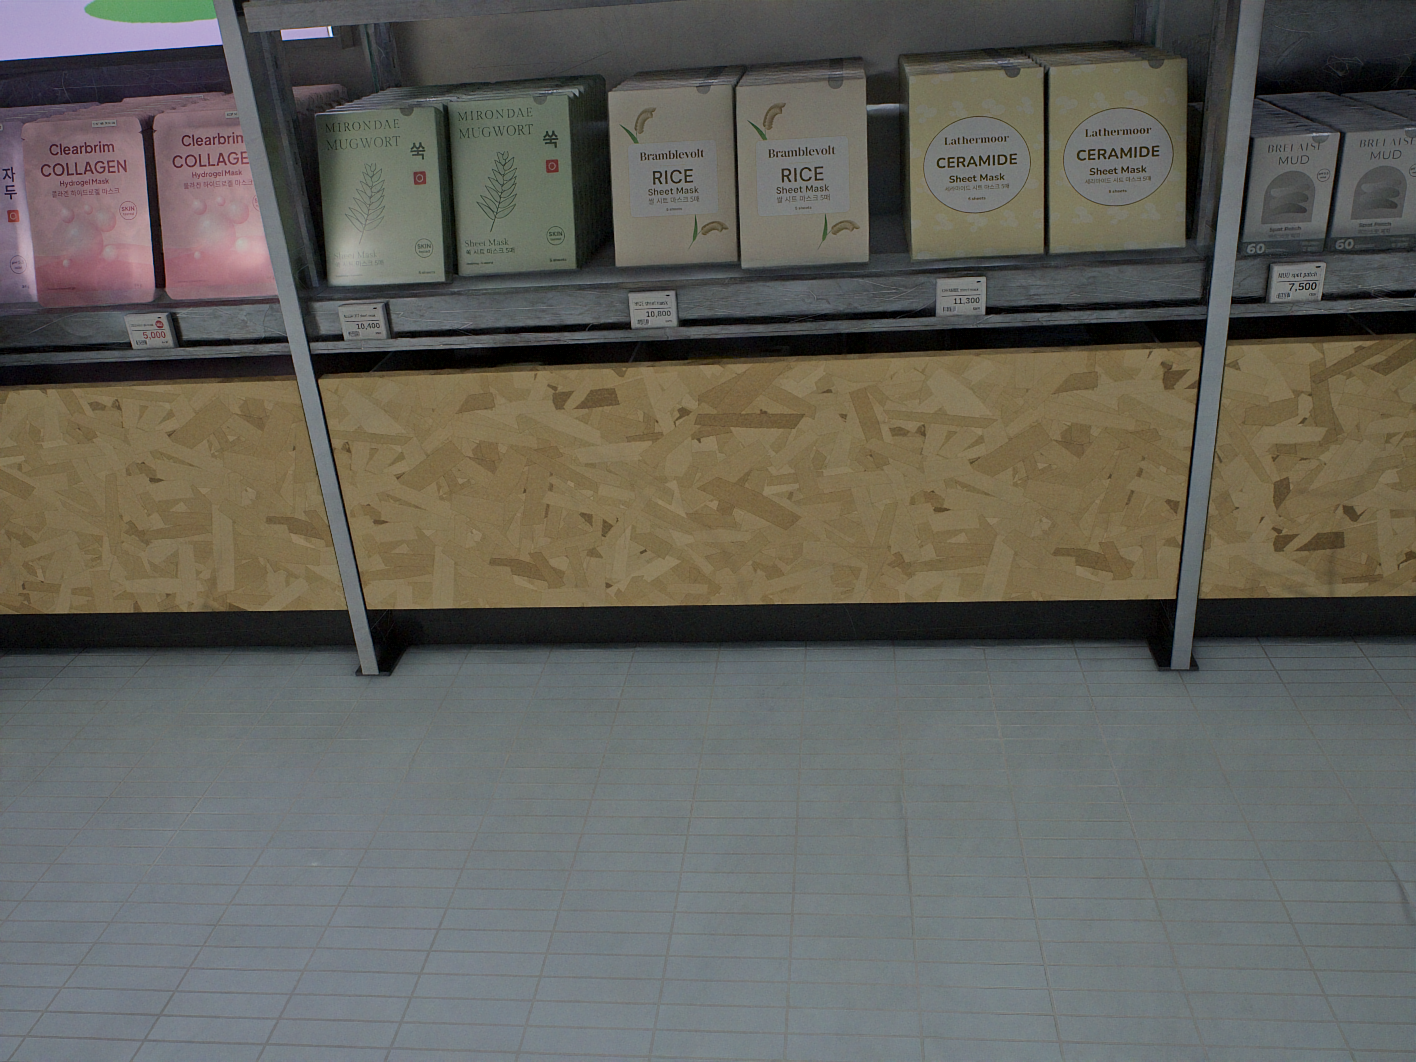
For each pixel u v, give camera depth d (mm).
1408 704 1240
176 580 1399
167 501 1355
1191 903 1015
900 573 1303
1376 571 1248
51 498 1368
